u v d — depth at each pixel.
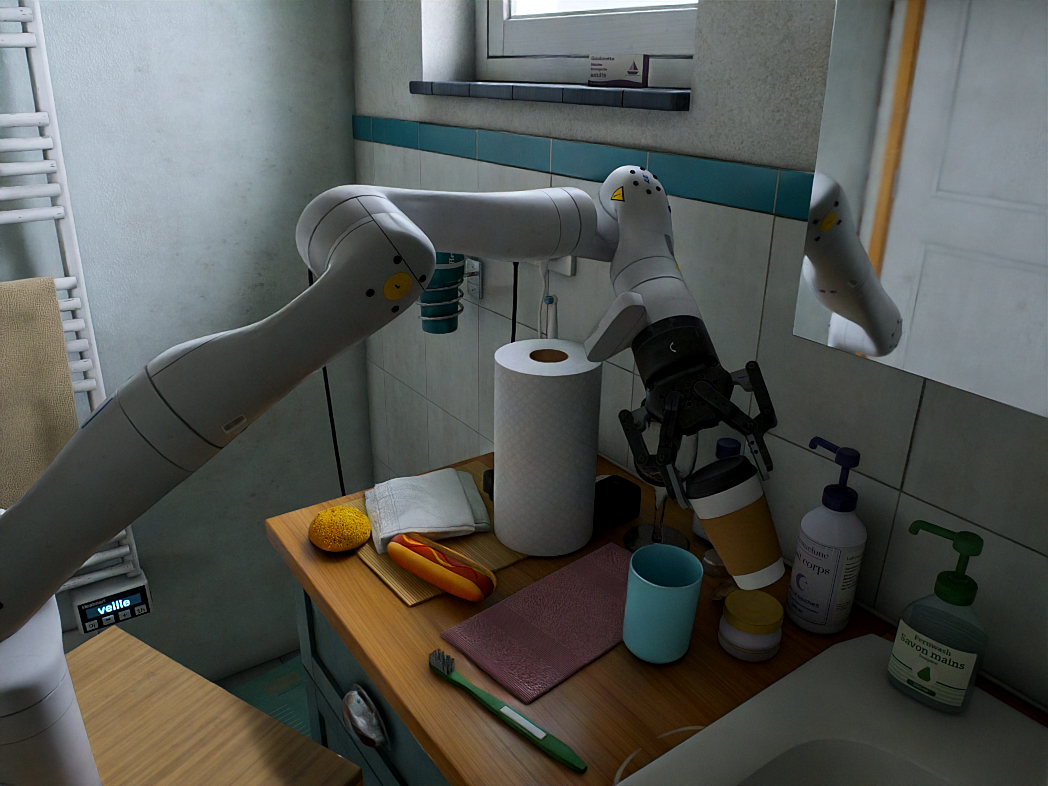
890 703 0.699
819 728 0.673
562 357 0.923
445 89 1.301
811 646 0.797
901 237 0.586
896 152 0.576
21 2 1.205
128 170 1.442
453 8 1.401
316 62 1.581
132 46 1.381
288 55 1.545
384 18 1.481
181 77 1.445
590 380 0.873
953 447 0.739
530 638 0.799
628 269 0.784
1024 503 0.693
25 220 1.294
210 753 0.818
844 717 0.684
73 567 0.615
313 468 1.873
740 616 0.767
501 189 1.267
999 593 0.728
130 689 0.900
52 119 1.282
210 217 1.556
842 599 0.794
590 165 1.078
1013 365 0.538
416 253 0.634
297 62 1.560
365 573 0.904
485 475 1.083
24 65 1.293
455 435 1.569
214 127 1.507
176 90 1.447
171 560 1.732
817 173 0.634
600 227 0.840
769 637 0.767
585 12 1.210
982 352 0.554
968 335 0.560
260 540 1.849
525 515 0.919
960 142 0.536
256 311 1.672
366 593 0.869
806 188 0.812
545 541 0.927
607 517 1.004
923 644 0.680
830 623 0.803
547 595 0.864
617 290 0.797
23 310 1.326
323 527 0.932
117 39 1.363
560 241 0.769
